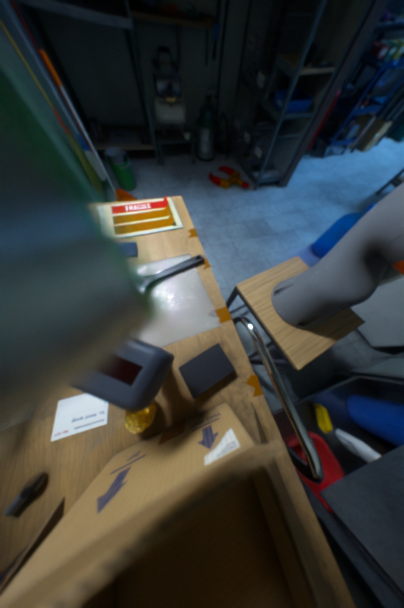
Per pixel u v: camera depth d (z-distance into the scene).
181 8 1.579
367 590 0.284
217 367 0.318
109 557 0.061
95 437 0.279
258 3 1.528
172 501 0.088
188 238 0.500
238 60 1.894
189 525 0.245
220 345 0.363
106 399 0.147
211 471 0.119
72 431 0.279
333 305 0.393
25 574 0.137
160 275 0.413
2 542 0.234
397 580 0.268
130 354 0.164
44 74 1.109
